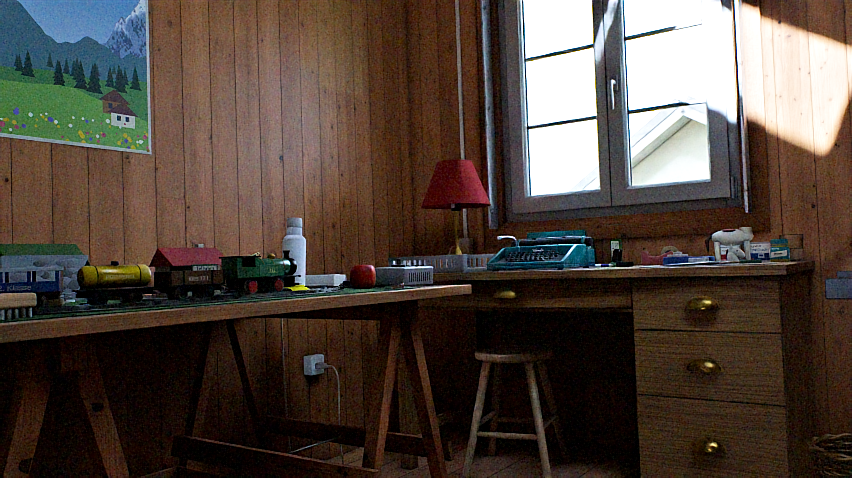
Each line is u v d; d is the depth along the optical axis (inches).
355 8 123.90
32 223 76.85
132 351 85.85
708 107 104.25
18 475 42.85
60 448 78.18
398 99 133.10
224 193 98.45
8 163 75.12
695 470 81.08
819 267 95.81
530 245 104.66
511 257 99.53
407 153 134.60
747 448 77.92
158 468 87.98
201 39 96.45
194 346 93.15
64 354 44.35
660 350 83.47
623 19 112.91
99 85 83.91
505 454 112.30
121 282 50.62
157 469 87.86
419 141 134.50
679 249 106.52
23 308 44.02
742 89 98.57
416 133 134.92
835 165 94.81
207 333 90.40
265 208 104.51
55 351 44.48
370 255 124.05
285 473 75.66
